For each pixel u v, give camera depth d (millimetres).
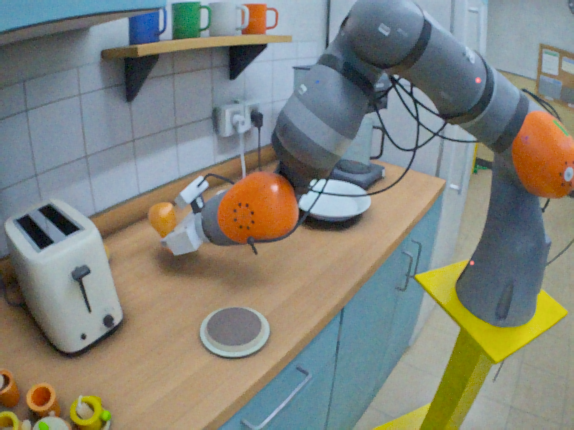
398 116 1457
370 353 1126
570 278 2256
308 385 776
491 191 773
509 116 578
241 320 666
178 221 1028
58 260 511
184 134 1099
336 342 834
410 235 1112
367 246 938
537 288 737
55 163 777
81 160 838
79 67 758
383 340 1218
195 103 1099
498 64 3827
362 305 909
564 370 1513
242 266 852
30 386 481
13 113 647
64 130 775
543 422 1263
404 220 1063
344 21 617
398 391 1574
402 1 492
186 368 581
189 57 1027
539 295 821
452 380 946
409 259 1186
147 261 851
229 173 1286
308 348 713
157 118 1001
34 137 710
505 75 3815
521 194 725
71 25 553
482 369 885
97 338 594
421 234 1237
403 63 521
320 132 610
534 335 696
